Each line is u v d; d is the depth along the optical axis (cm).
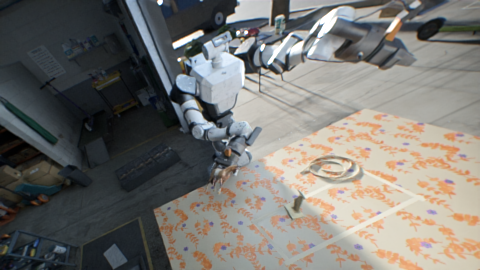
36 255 157.5
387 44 46.1
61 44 358.7
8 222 293.3
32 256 157.0
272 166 94.3
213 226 82.1
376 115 94.3
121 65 417.8
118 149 341.1
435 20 235.6
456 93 176.0
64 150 320.5
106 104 468.8
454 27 222.5
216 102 94.7
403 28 293.5
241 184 93.1
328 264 59.0
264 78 339.0
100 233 207.8
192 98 88.5
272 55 74.7
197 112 90.2
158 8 172.7
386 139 82.8
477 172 62.5
